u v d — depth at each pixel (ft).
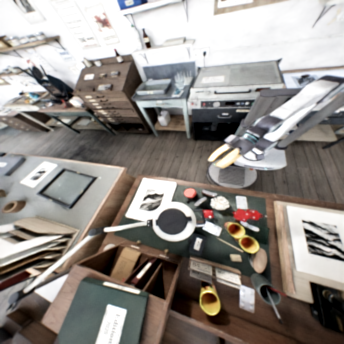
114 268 1.904
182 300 1.798
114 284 1.235
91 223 2.307
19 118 8.268
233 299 1.790
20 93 7.738
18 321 1.916
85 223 2.312
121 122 6.800
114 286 1.206
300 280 1.728
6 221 2.614
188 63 4.576
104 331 1.032
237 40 3.820
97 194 2.627
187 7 3.376
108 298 1.144
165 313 1.078
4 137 10.569
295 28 3.369
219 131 6.524
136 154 6.916
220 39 3.873
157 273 1.722
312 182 4.628
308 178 4.731
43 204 2.706
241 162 2.731
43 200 2.767
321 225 2.026
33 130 9.632
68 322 1.098
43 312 2.023
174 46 3.885
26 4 3.945
